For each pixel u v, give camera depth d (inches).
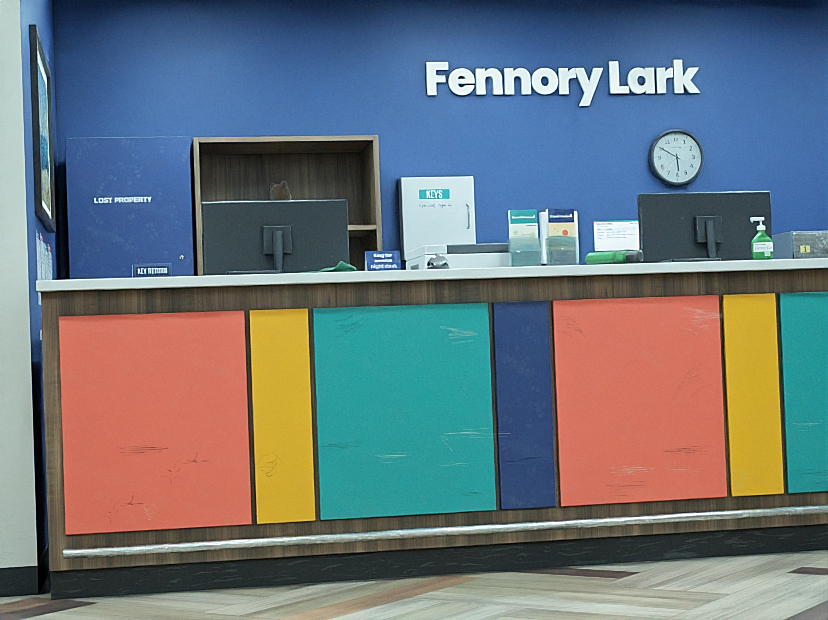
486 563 212.52
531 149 318.88
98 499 201.61
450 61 316.37
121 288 201.05
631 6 323.68
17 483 207.01
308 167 310.16
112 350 202.51
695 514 214.29
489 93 317.64
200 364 204.50
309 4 311.51
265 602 193.50
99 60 303.72
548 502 212.40
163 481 203.18
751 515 215.66
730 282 218.84
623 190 322.16
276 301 207.26
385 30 314.14
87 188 283.16
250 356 206.41
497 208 317.21
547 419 212.73
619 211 321.86
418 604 187.66
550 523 210.52
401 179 309.95
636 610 177.84
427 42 315.63
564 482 212.90
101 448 201.88
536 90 318.63
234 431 205.03
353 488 207.64
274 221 218.90
